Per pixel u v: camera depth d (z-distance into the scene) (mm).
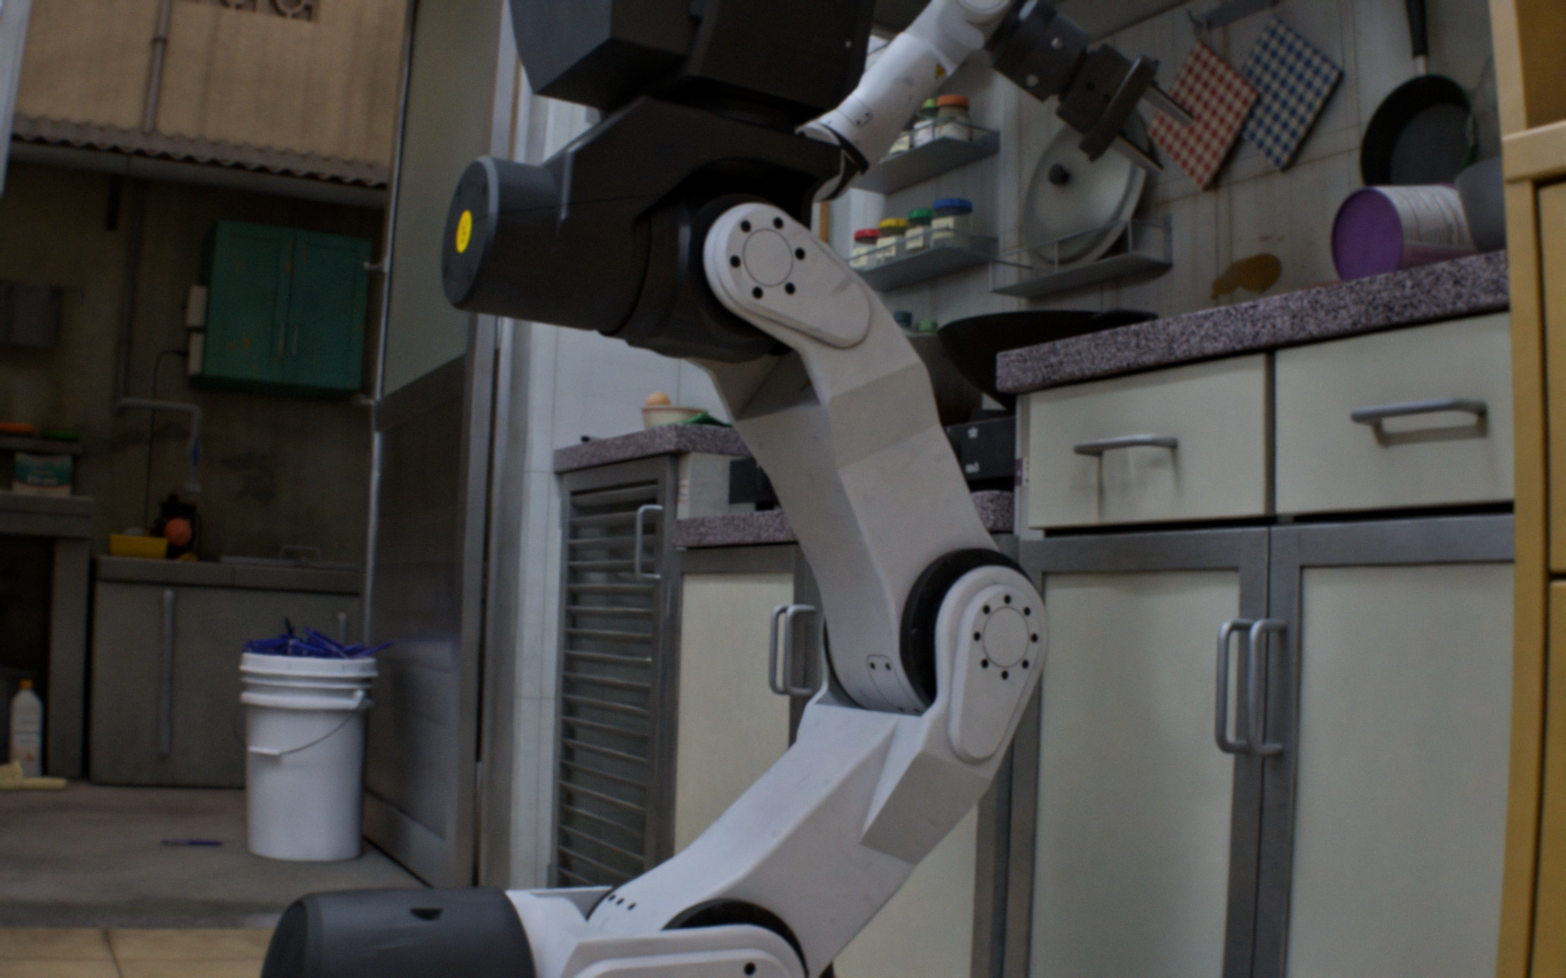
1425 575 1097
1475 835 1032
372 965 940
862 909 1155
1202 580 1310
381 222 5036
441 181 3182
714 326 1112
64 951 2059
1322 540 1184
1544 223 741
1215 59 2113
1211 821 1274
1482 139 1731
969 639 1164
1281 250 2027
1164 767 1331
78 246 4502
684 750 2178
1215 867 1264
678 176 1090
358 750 3139
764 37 1093
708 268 1090
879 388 1162
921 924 1637
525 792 2629
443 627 2867
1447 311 1078
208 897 2576
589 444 2541
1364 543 1146
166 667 3964
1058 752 1462
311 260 4609
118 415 4499
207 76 4739
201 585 4076
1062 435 1485
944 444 1220
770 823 1147
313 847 3042
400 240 3502
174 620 4025
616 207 1062
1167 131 2196
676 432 2250
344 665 3091
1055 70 1466
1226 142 2085
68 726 3950
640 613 2343
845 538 1198
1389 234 1210
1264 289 2051
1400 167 1826
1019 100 2578
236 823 3467
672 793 2191
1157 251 2251
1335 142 1946
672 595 2234
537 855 2632
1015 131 2583
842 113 1460
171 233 4663
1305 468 1206
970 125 2589
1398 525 1117
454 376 2883
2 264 4372
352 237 4675
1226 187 2128
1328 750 1167
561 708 2597
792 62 1113
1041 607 1215
